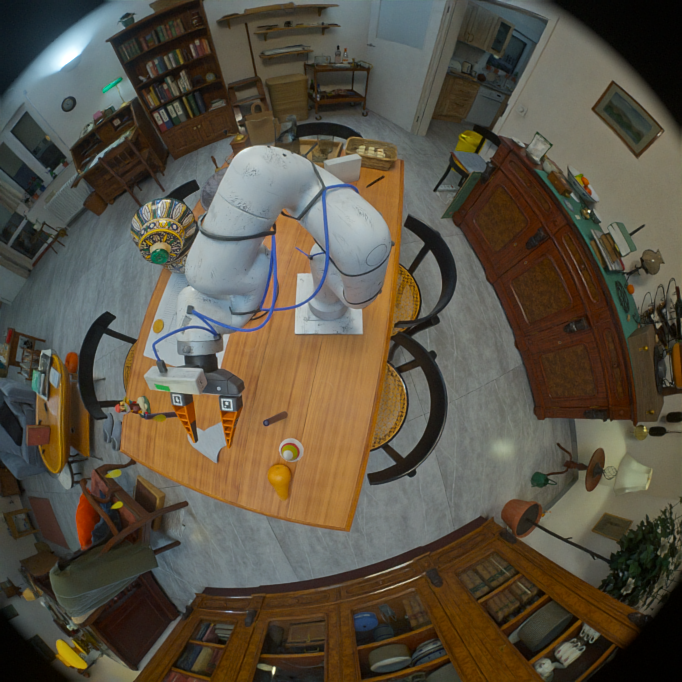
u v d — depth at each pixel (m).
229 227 0.205
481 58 0.955
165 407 0.653
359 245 0.229
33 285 1.634
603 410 0.701
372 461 1.338
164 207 0.456
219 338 0.321
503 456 1.326
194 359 0.312
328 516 0.601
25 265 1.517
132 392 0.659
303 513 0.602
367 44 1.023
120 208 1.759
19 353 1.430
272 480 0.561
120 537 0.616
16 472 0.623
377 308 0.712
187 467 0.620
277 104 1.632
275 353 0.686
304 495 0.613
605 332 0.664
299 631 0.706
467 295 1.535
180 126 1.452
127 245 1.638
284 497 0.584
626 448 0.680
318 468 0.629
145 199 1.756
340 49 1.143
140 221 0.443
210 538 1.214
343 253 0.242
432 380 0.716
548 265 0.952
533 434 1.348
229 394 0.331
